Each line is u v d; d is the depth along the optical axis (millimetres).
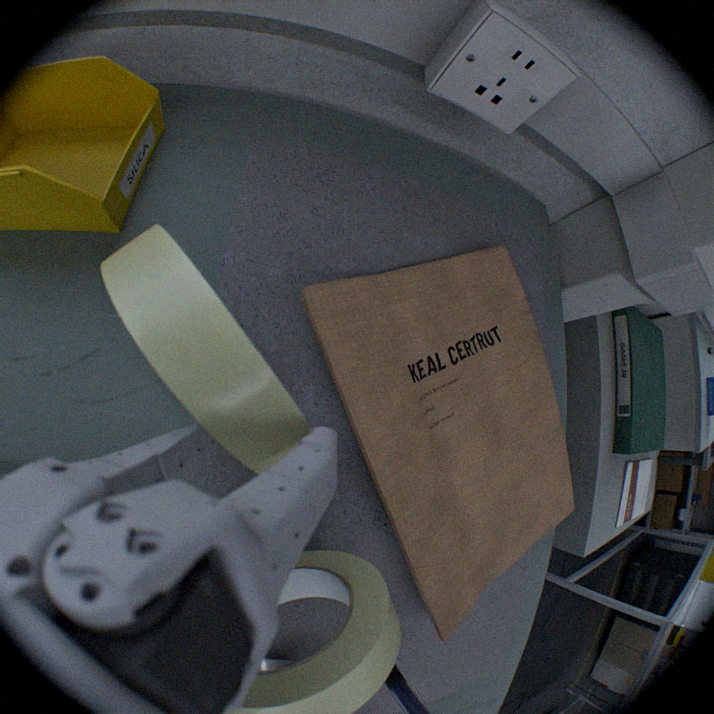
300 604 175
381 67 198
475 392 236
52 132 137
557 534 485
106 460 68
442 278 238
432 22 133
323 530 189
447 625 184
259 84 216
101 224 149
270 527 52
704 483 1447
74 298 149
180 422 168
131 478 66
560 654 1386
